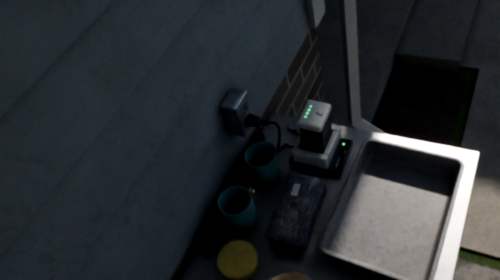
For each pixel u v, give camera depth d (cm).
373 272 97.6
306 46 155.4
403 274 98.4
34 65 62.7
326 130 113.8
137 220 91.7
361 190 114.1
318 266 104.3
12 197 64.3
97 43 72.9
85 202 77.6
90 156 76.9
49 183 69.3
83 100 72.4
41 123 66.4
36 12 61.7
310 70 164.2
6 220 64.1
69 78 69.4
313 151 117.9
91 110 74.1
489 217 189.7
